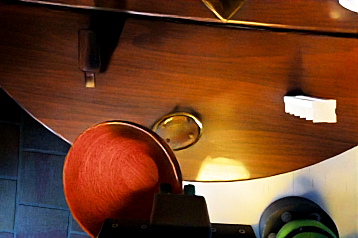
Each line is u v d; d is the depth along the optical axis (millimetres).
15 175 1375
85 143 284
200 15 525
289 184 715
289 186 715
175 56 538
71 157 281
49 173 1360
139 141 295
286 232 628
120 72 550
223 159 555
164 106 551
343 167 700
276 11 514
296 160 545
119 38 542
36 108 572
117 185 312
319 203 715
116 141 299
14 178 1378
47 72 561
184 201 169
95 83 556
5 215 1403
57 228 1391
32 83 566
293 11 512
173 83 544
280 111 535
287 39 519
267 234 688
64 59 555
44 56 557
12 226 1407
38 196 1379
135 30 537
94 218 291
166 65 541
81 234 1387
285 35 518
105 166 309
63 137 576
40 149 1348
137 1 531
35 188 1375
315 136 536
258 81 532
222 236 174
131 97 554
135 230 176
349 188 705
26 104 572
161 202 167
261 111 538
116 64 548
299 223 628
